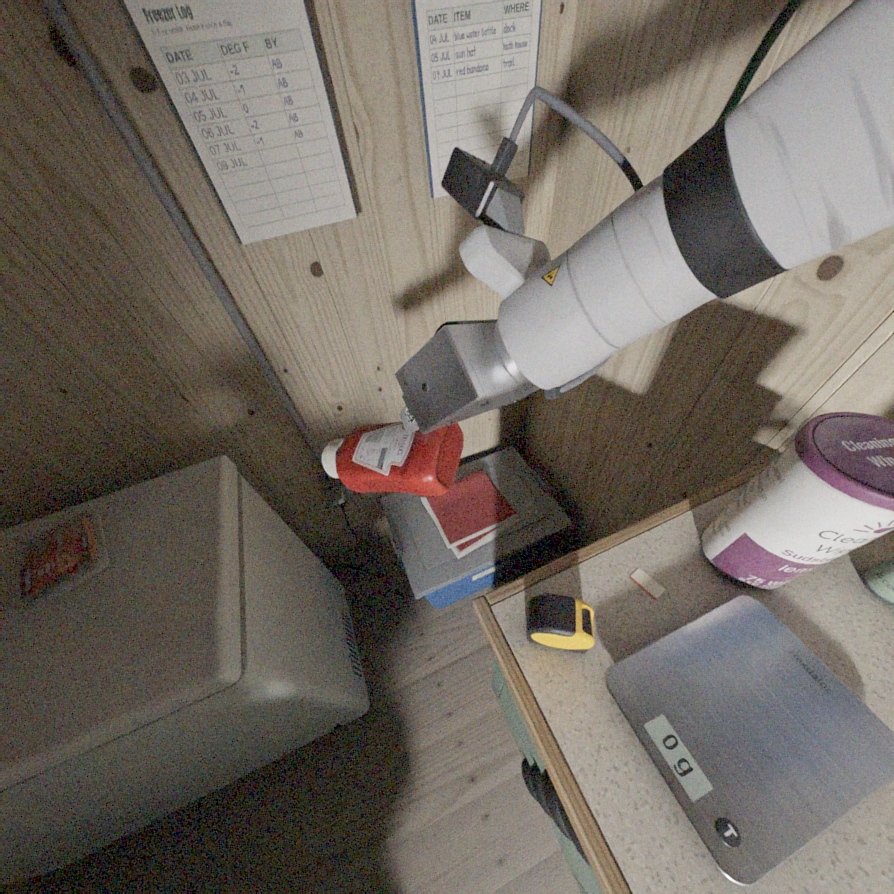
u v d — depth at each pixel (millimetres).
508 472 1279
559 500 1344
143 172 524
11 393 666
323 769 1063
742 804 300
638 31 524
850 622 393
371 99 577
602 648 401
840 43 103
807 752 316
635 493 913
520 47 576
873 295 400
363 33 524
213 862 959
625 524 1004
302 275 717
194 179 562
